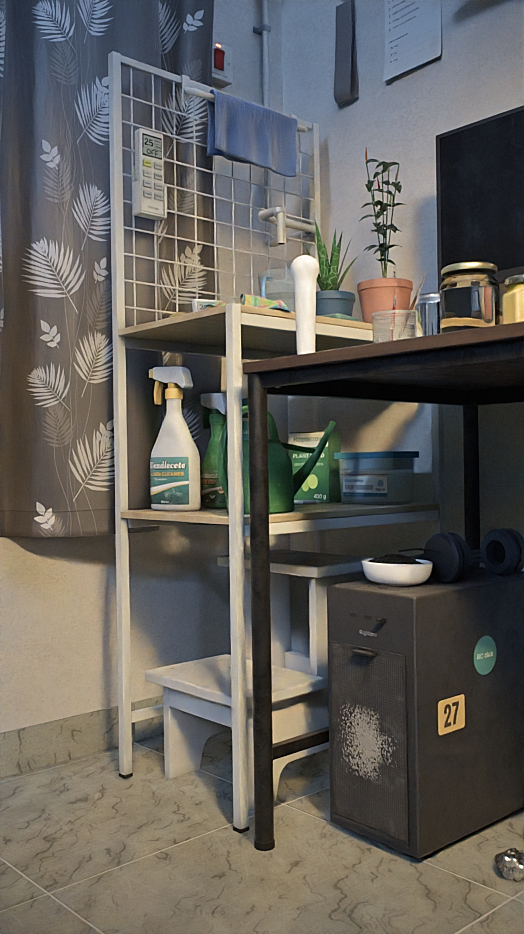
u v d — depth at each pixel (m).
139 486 1.725
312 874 1.230
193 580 1.944
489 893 1.169
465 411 1.686
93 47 1.689
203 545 1.964
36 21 1.605
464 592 1.321
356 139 1.966
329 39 2.024
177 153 1.851
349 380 1.449
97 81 1.695
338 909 1.133
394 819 1.270
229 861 1.275
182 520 1.474
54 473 1.634
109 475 1.688
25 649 1.670
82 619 1.754
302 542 2.112
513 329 0.973
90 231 1.664
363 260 1.955
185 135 1.843
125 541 1.623
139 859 1.286
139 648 1.845
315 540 1.984
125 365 1.627
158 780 1.606
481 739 1.347
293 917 1.115
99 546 1.782
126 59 1.639
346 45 1.954
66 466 1.639
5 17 1.531
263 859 1.279
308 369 1.232
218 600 1.991
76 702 1.743
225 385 2.011
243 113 1.758
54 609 1.712
